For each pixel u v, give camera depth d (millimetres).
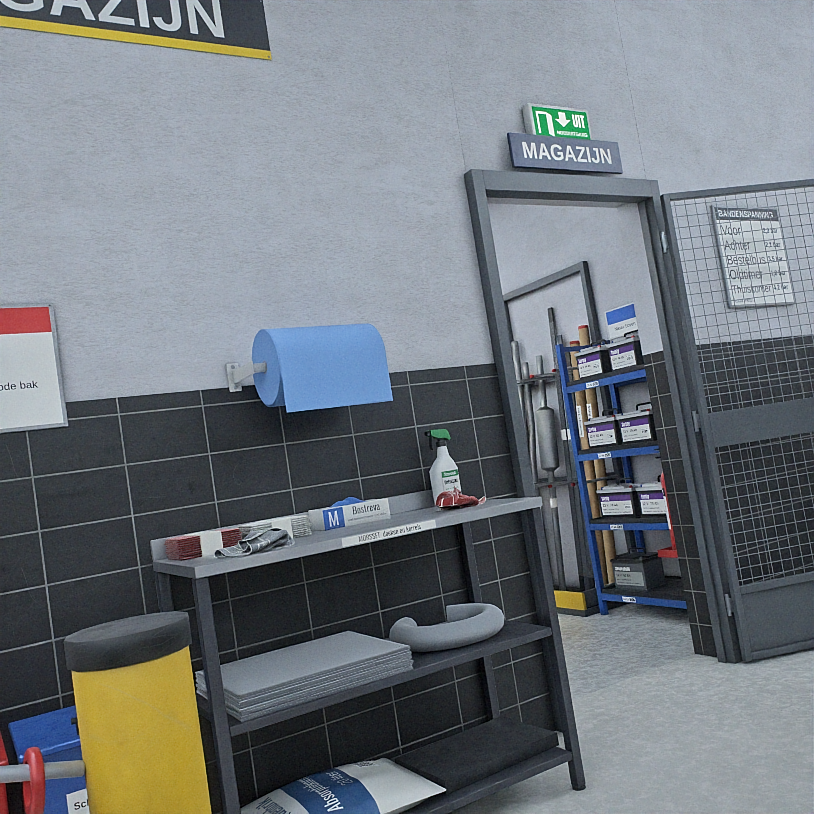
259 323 2622
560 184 3293
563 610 4891
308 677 2089
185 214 2547
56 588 2218
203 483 2456
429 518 2327
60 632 2208
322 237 2778
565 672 2481
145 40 2553
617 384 4958
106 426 2338
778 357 3919
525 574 3005
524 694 2933
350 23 2951
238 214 2636
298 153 2774
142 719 396
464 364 3003
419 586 2778
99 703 396
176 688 410
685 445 3528
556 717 2970
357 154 2892
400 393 2841
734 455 3668
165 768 398
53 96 2394
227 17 2705
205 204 2584
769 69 4209
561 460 5520
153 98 2545
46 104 2381
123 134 2483
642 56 3726
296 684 2071
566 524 5543
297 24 2839
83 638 406
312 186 2784
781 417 3516
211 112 2636
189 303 2516
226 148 2645
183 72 2606
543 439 5428
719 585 3463
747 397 3766
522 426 3034
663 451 3706
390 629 2529
